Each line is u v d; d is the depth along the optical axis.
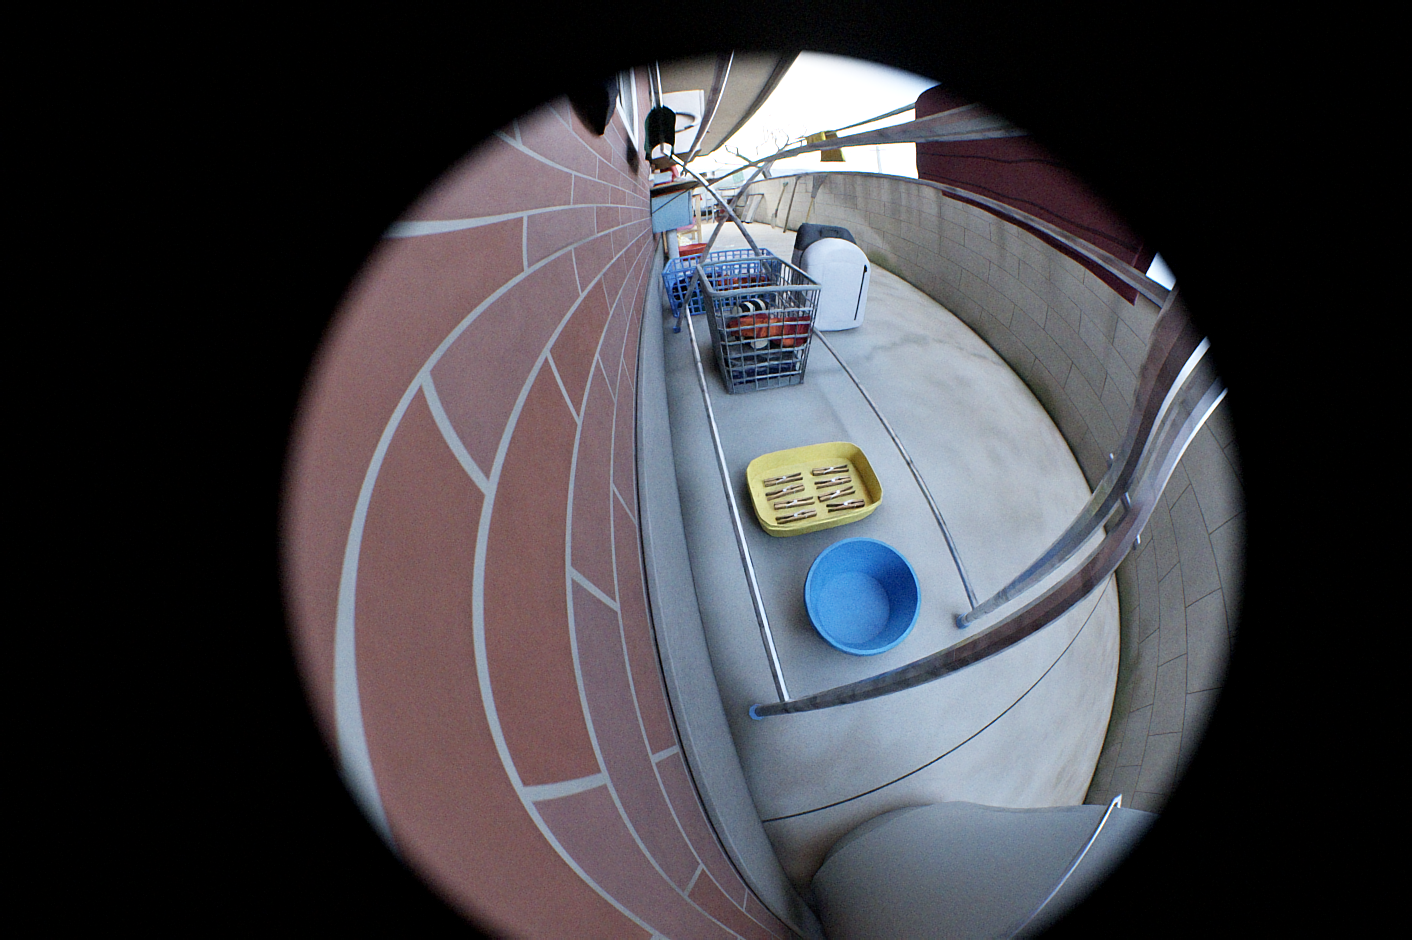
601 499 0.214
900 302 1.134
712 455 0.680
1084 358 0.372
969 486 0.649
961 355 0.931
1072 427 0.696
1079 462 0.717
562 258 0.103
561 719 0.090
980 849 0.062
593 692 0.127
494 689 0.058
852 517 0.585
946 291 1.100
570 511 0.157
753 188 2.248
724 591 0.556
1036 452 0.721
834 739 0.443
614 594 0.201
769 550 0.587
